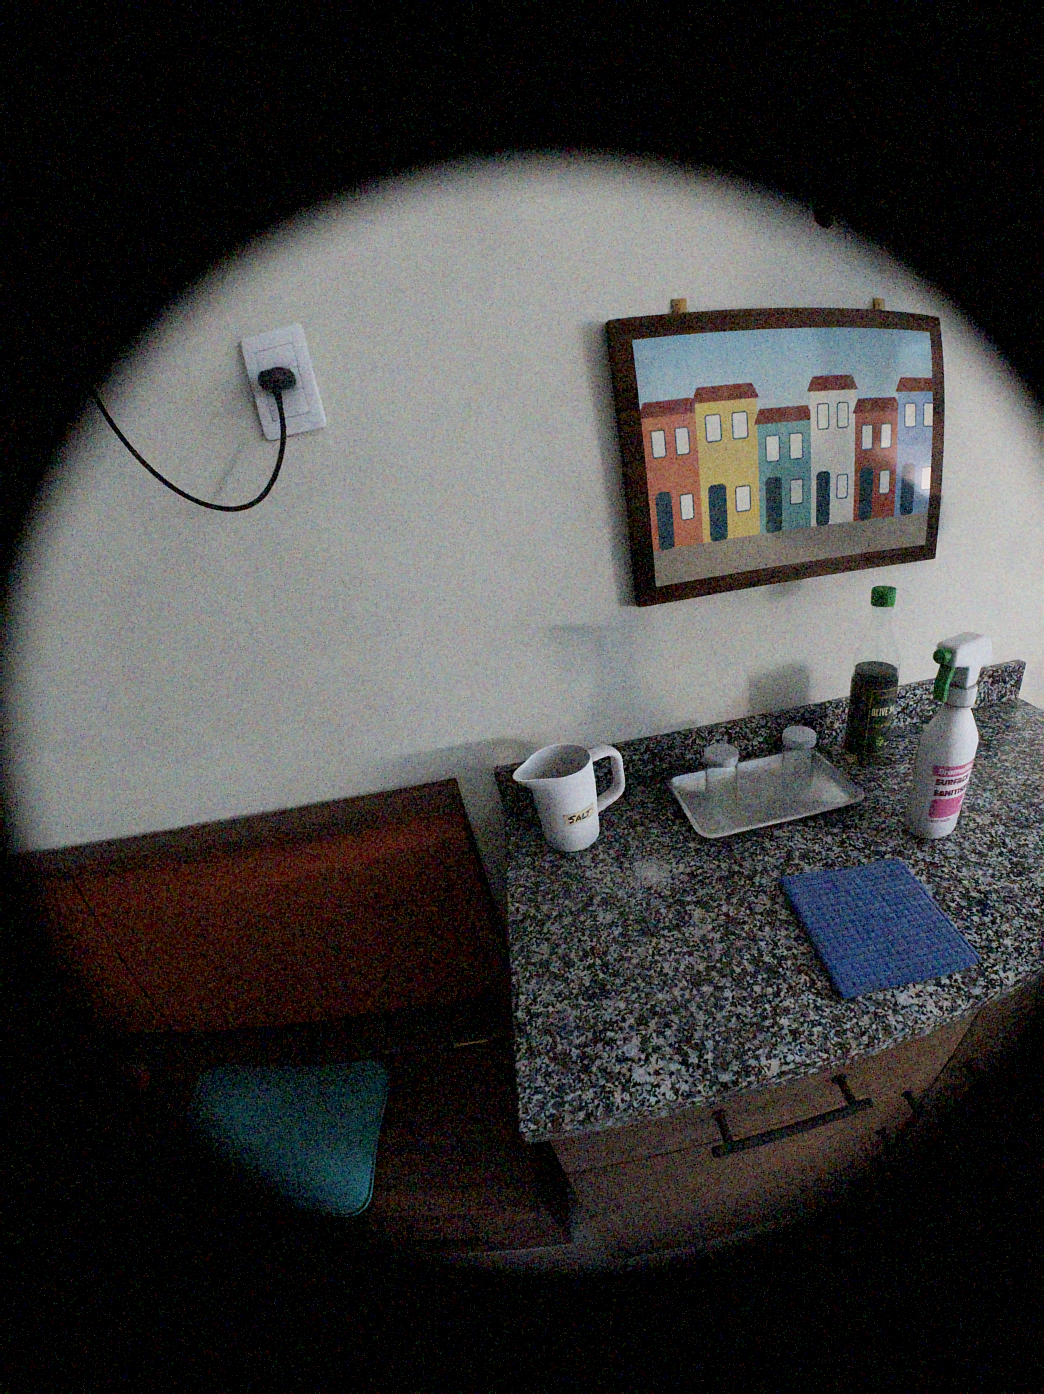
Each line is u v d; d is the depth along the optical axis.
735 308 0.532
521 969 0.512
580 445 0.583
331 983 0.819
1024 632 0.776
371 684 0.679
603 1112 0.373
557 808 0.623
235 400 0.512
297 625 0.632
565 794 0.612
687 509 0.611
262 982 0.805
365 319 0.496
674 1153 0.472
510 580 0.642
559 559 0.638
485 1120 0.732
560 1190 0.826
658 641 0.703
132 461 0.518
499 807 0.792
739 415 0.569
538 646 0.685
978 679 0.780
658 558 0.633
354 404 0.533
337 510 0.580
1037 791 0.597
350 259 0.466
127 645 0.610
